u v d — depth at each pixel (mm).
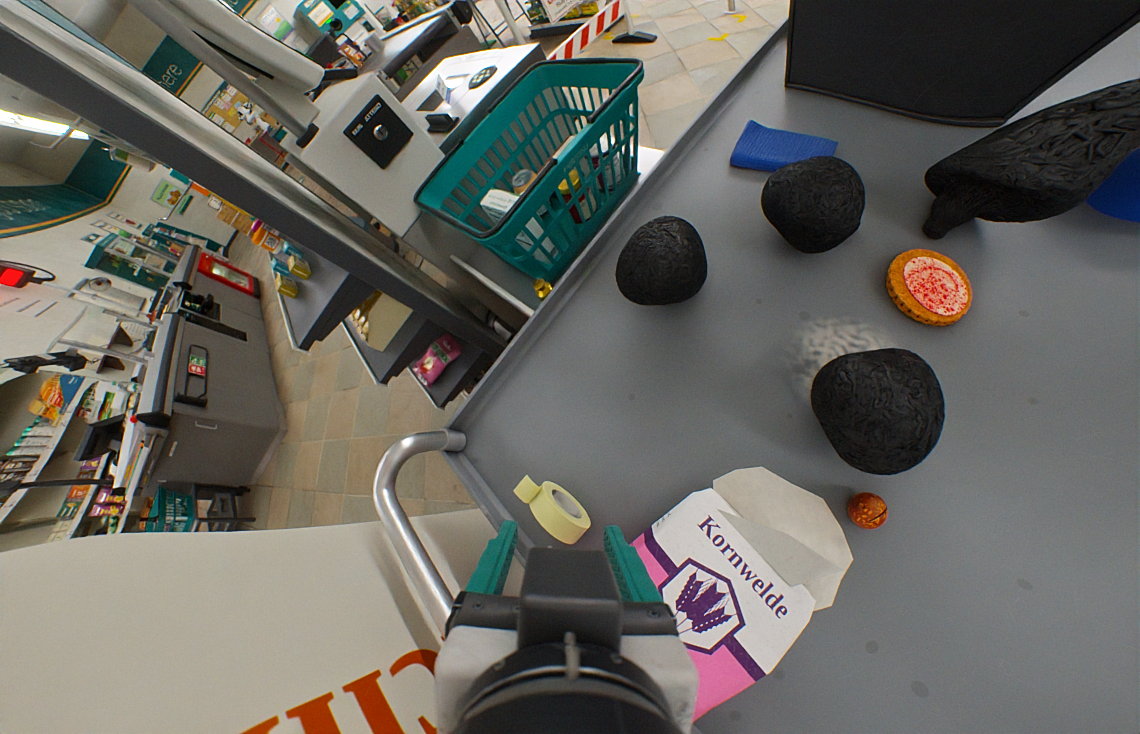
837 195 203
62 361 1196
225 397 1944
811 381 236
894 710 143
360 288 589
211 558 198
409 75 3979
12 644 111
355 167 552
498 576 148
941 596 151
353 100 481
